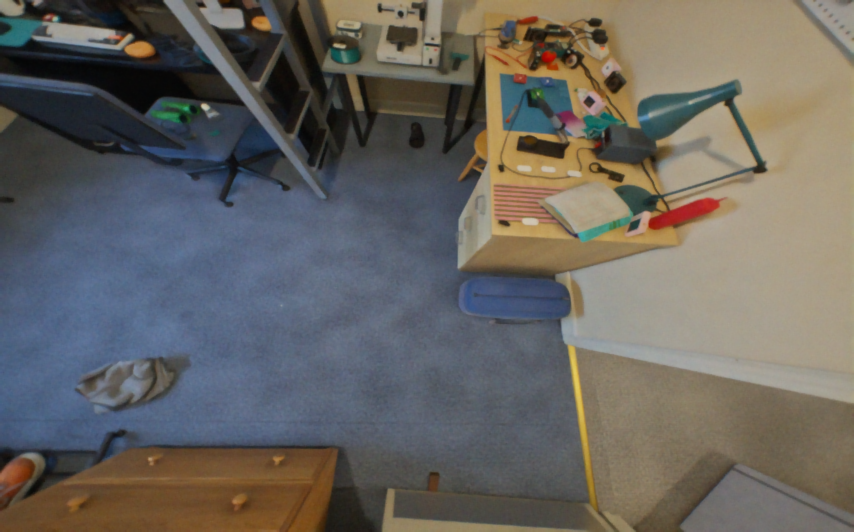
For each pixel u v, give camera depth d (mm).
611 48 1248
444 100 1823
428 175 1745
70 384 1136
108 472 858
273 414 1152
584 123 974
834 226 526
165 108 1174
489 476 1127
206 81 1741
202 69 974
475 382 1269
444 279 1465
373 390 1220
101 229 1420
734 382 1368
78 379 1074
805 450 1267
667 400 1306
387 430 1163
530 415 1231
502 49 1143
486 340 1351
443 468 1125
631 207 825
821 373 516
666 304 858
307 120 1437
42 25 958
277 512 716
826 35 562
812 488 1206
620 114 1025
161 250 1401
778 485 1063
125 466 893
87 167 1564
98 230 1417
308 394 1193
